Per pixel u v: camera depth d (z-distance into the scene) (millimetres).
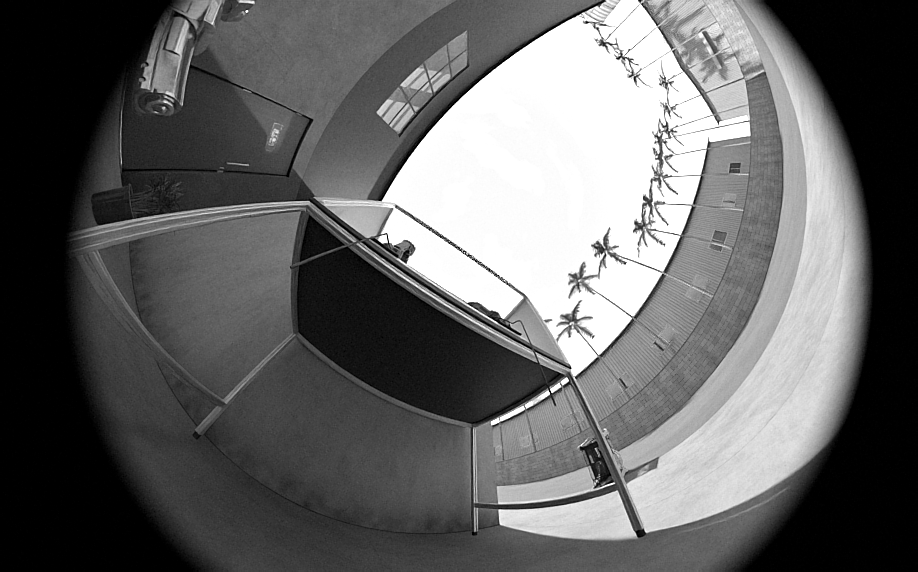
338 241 478
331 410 556
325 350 700
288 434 259
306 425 373
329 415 522
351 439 490
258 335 468
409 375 716
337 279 531
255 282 625
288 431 270
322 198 480
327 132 1370
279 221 1205
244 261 588
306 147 1224
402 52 958
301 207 373
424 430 827
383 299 557
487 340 618
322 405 539
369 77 1071
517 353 609
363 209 882
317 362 729
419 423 860
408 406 844
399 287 539
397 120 3711
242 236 635
